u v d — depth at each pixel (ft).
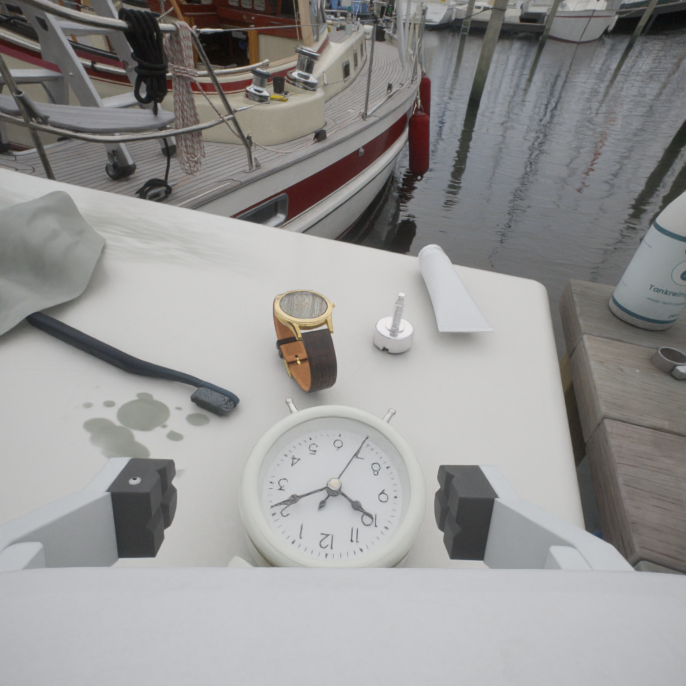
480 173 20.517
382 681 0.172
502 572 0.232
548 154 24.189
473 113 30.693
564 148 25.518
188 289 1.340
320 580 0.218
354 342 1.218
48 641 0.183
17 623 0.190
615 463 0.981
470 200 17.734
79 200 1.740
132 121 5.756
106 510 0.321
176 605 0.198
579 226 16.658
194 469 0.866
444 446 0.966
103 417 0.943
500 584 0.222
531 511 0.326
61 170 7.117
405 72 18.662
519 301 1.464
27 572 0.217
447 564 0.769
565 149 25.362
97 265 1.394
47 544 0.286
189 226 1.658
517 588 0.219
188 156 6.298
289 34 13.535
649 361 1.275
